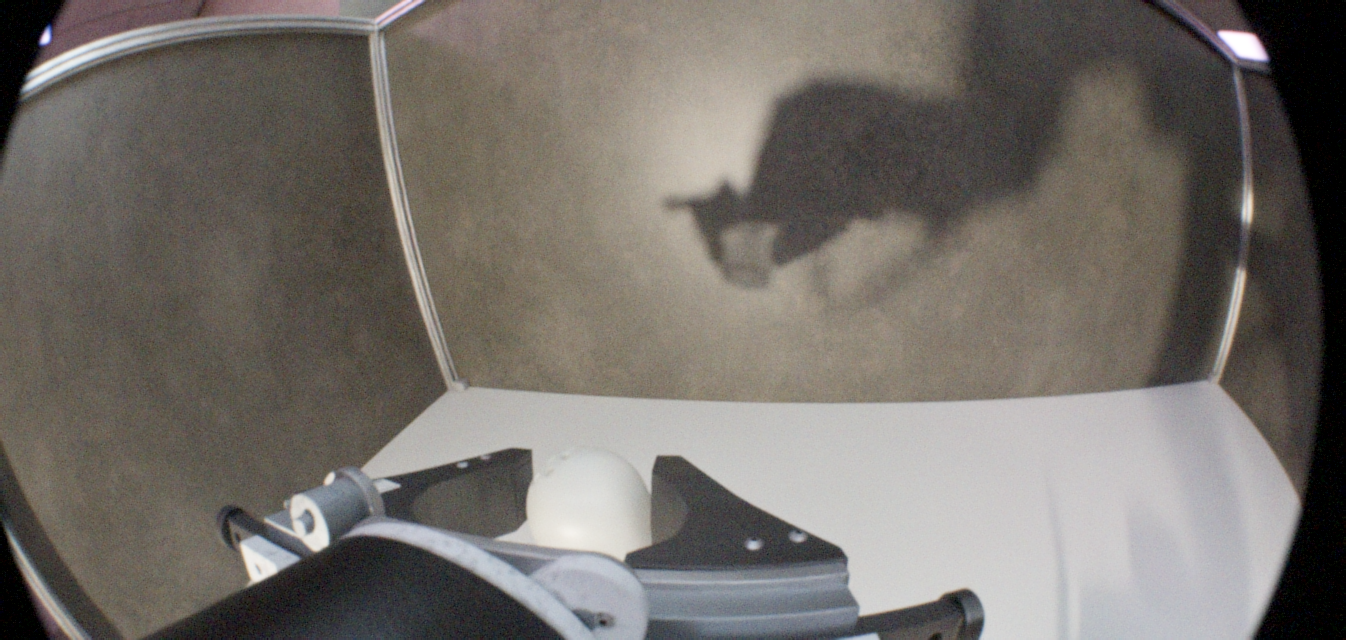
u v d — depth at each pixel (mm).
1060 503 255
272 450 341
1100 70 210
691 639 55
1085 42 204
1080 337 352
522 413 571
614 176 453
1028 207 326
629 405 560
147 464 175
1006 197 332
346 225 454
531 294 550
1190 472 167
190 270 242
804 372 491
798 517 347
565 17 382
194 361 250
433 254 570
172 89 165
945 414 429
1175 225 225
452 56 430
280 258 359
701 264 471
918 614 52
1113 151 246
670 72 386
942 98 316
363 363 491
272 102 306
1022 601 193
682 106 400
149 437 184
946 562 258
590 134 438
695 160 422
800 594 59
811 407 497
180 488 211
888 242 399
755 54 356
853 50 325
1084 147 265
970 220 358
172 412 217
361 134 454
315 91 363
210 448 260
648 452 466
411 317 581
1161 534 147
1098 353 347
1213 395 213
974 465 344
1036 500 273
